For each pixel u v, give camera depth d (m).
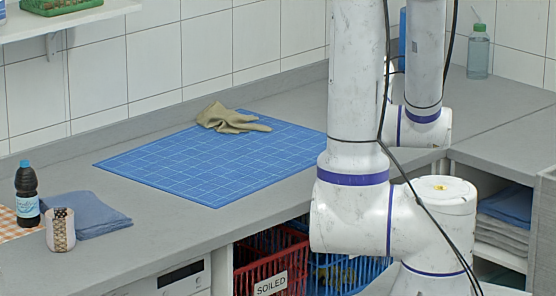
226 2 4.069
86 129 3.822
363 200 2.967
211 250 3.320
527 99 4.259
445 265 2.983
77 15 3.421
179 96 4.036
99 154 3.811
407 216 2.965
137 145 3.877
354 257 4.171
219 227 3.366
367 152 2.964
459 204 2.939
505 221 3.900
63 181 3.630
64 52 3.697
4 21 3.332
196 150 3.837
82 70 3.756
